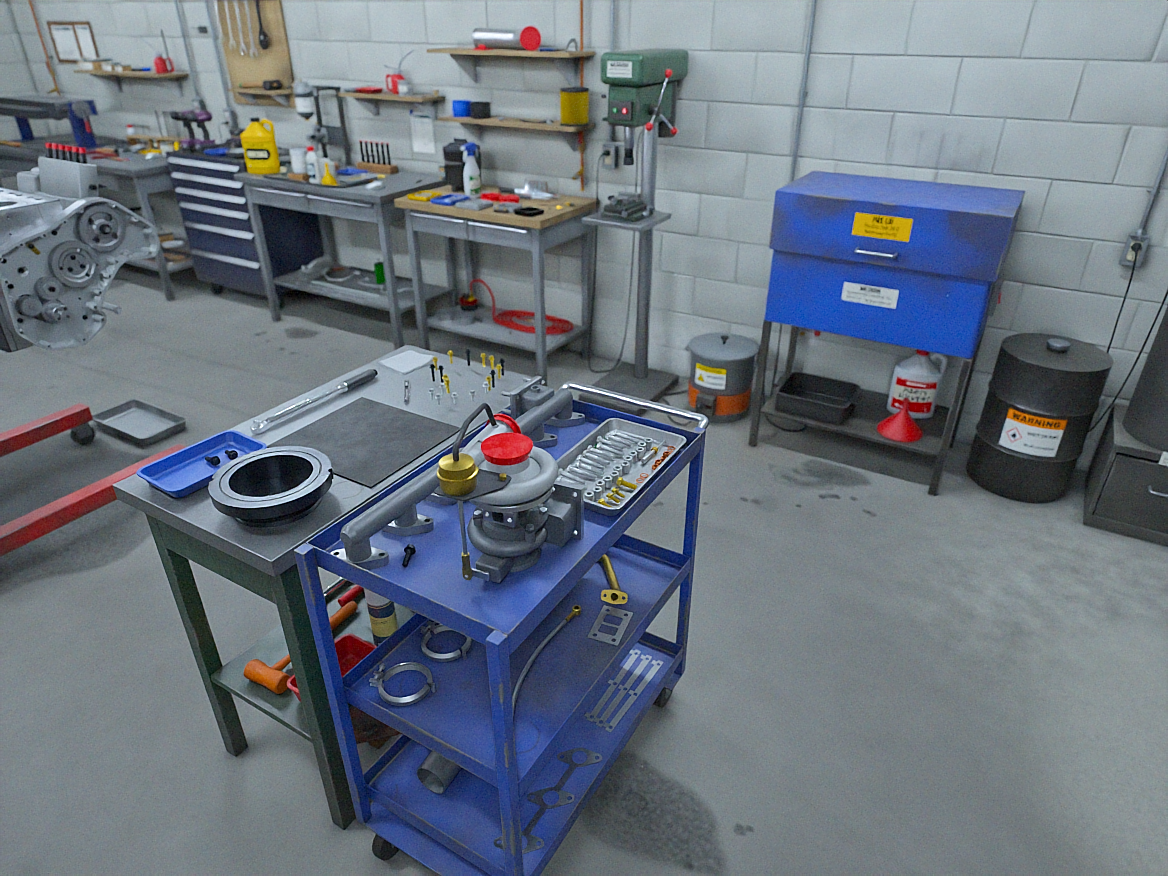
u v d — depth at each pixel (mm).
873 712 2137
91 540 2829
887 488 3142
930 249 2706
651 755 2013
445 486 1184
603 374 4129
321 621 1415
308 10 4373
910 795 1910
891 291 2845
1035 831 1827
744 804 1888
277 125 4892
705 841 1804
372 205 3970
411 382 2043
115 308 2574
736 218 3586
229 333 4652
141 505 1567
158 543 1679
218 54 4870
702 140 3513
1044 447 2923
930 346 2856
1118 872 1740
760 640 2381
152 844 1797
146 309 5026
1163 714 2131
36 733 2073
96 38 5463
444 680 1588
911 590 2588
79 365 4229
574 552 1401
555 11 3621
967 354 2800
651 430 1756
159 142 5367
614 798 1902
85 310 2602
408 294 4496
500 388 2011
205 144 4730
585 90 3579
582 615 1759
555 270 4248
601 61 3084
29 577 2644
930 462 3324
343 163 4709
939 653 2334
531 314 4336
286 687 1816
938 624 2444
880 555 2755
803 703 2165
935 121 3005
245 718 2117
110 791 1919
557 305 4341
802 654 2330
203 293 5312
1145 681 2236
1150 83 2627
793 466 3294
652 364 4175
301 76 4612
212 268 5066
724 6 3226
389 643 1648
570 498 1396
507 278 4449
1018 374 2884
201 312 4976
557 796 1686
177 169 4814
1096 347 2951
